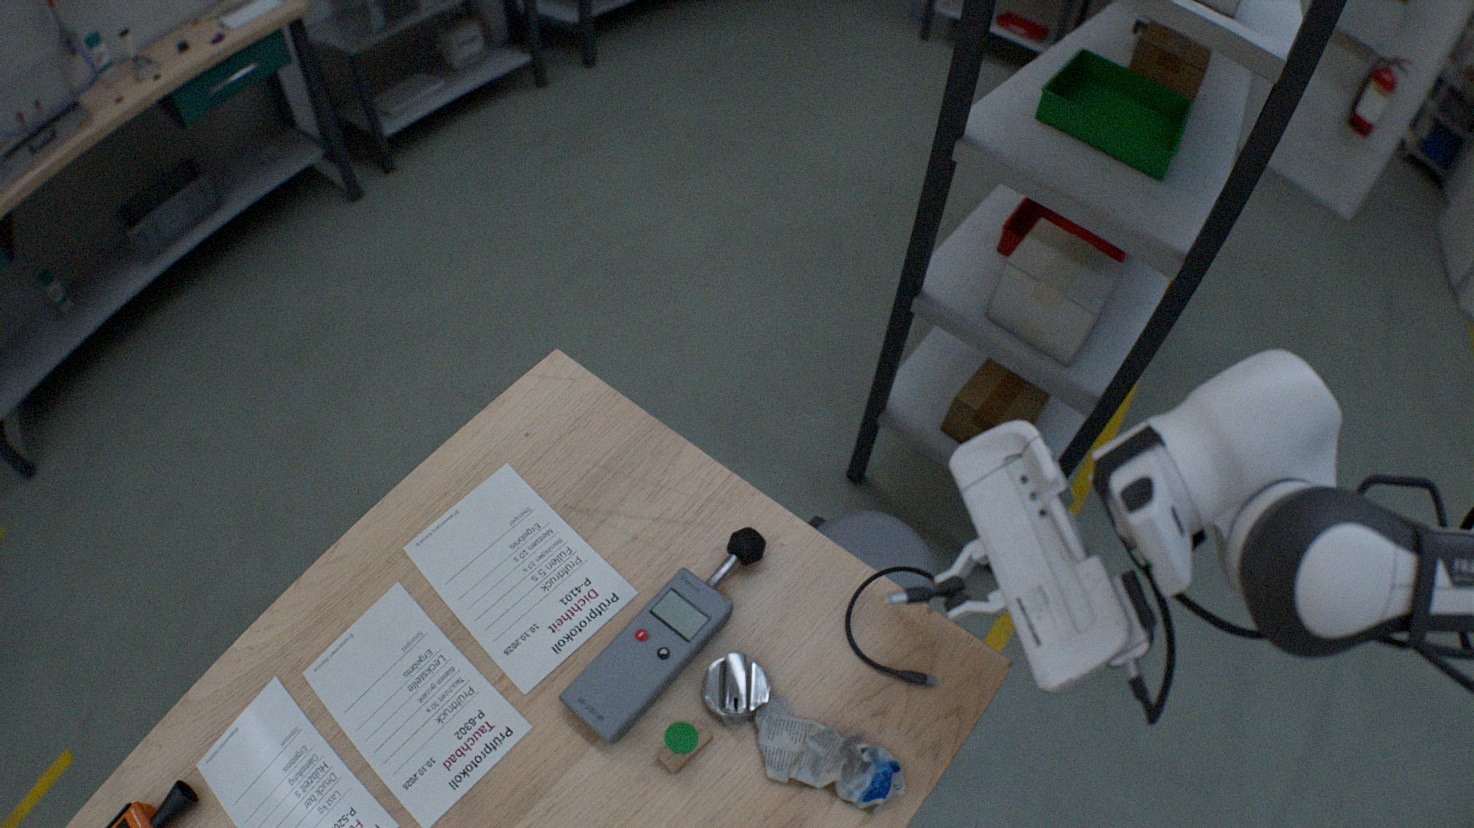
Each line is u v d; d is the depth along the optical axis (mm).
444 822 510
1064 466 1241
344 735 545
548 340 2021
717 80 2984
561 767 550
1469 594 240
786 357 2005
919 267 1170
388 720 558
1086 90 1110
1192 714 1394
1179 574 357
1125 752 1353
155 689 1307
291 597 621
